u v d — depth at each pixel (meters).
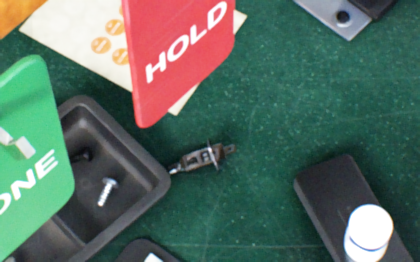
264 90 0.803
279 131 0.784
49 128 0.362
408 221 0.743
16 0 0.344
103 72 0.817
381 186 0.758
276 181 0.764
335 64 0.812
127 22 0.359
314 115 0.790
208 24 0.405
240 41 0.826
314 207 0.734
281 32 0.829
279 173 0.767
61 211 0.756
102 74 0.816
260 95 0.801
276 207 0.753
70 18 0.844
